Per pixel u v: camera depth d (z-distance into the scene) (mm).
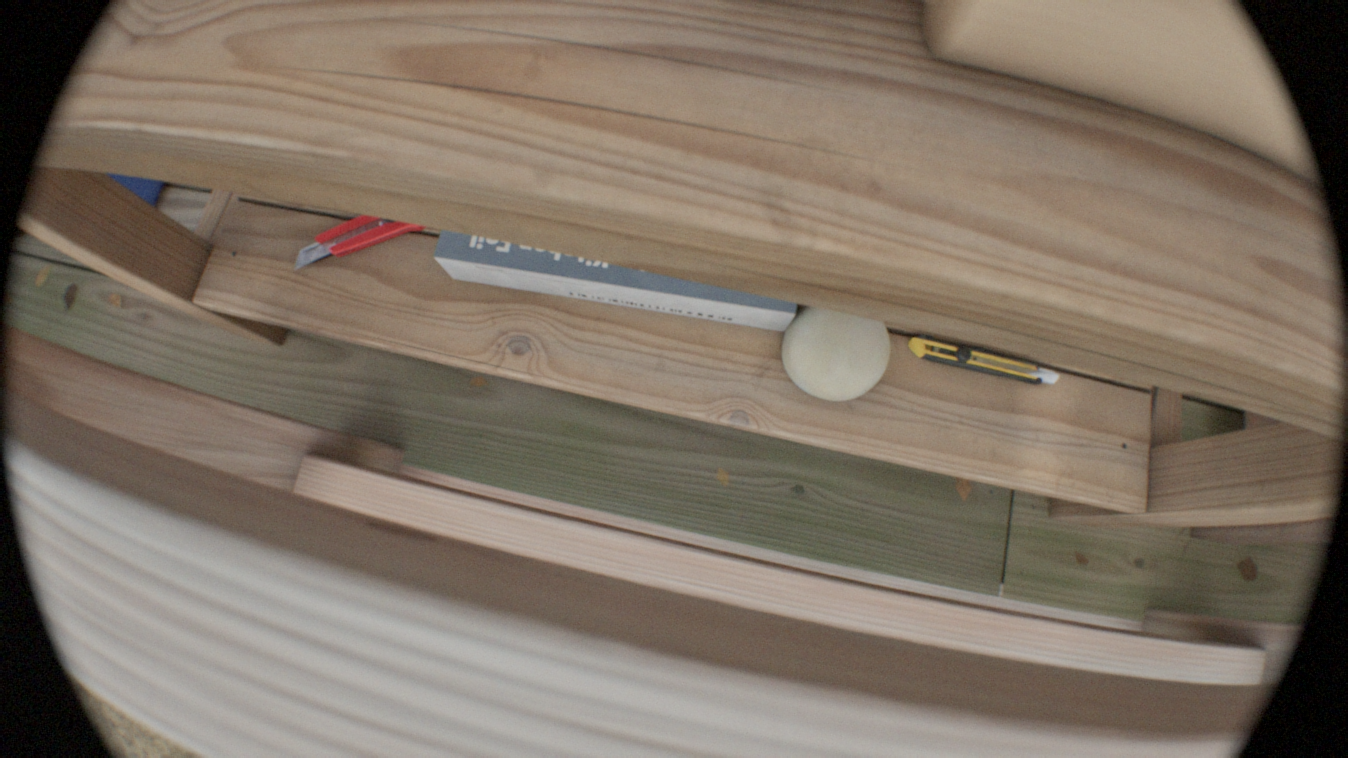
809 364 480
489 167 182
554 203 186
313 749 86
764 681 91
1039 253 177
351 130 185
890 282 188
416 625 91
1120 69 159
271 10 198
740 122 186
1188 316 173
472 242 492
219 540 94
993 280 175
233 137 186
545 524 463
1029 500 651
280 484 448
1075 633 444
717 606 159
